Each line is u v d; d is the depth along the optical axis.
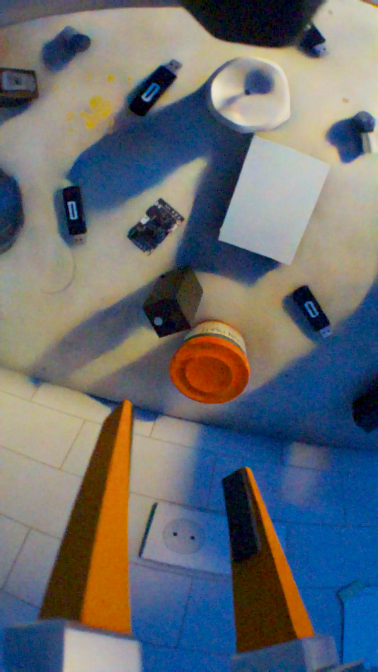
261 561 0.078
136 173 0.370
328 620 0.277
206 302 0.436
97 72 0.312
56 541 0.340
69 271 0.448
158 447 0.495
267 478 0.470
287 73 0.286
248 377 0.406
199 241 0.399
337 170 0.329
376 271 0.375
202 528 0.383
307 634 0.055
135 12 0.269
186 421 0.547
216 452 0.502
